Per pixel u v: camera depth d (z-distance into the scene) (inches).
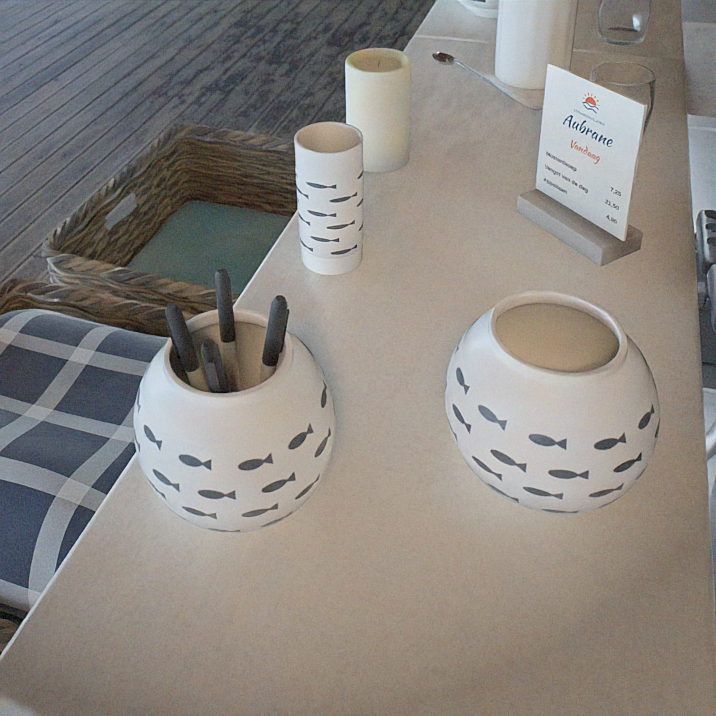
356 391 24.42
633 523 20.09
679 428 22.49
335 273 29.16
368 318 27.20
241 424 18.56
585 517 20.31
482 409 19.38
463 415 19.92
